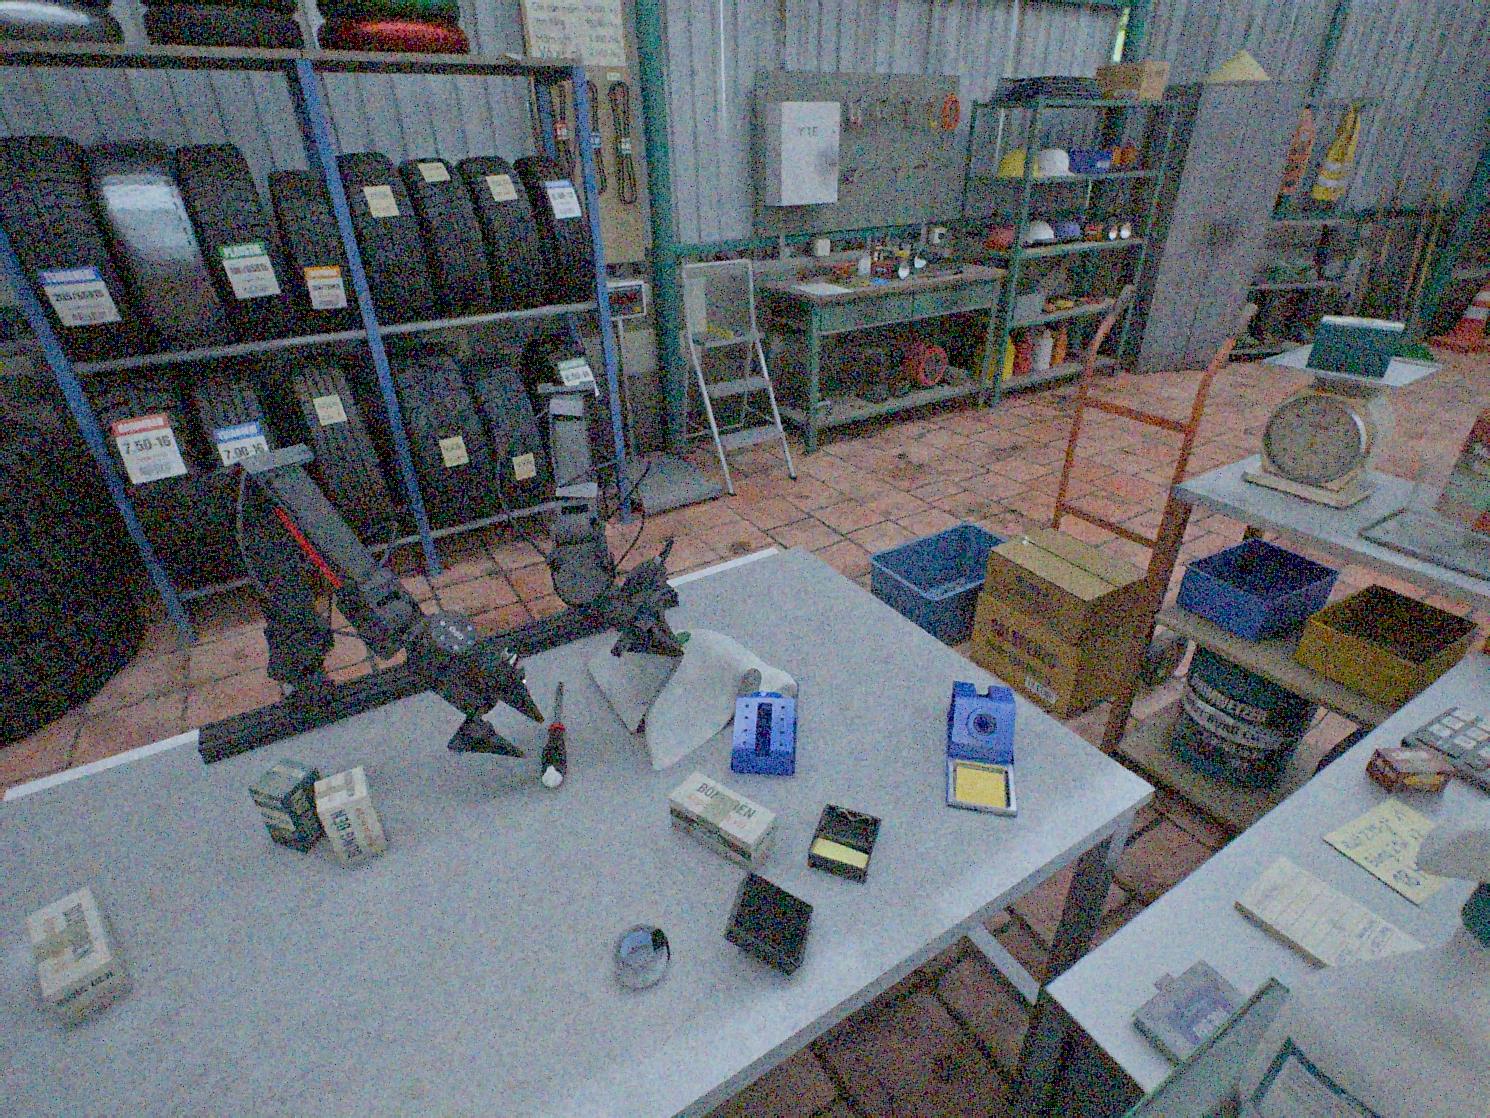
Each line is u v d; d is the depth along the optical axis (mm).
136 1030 765
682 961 819
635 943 830
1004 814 987
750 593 1479
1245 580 1923
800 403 4400
